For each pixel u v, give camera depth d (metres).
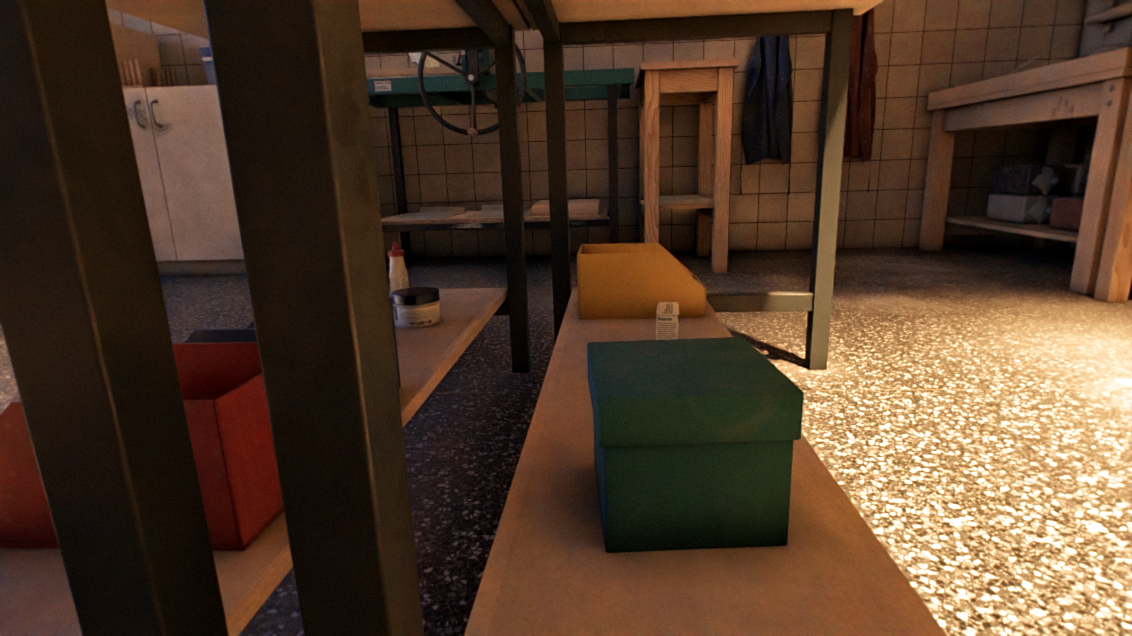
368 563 0.255
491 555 0.440
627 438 0.412
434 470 0.988
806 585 0.398
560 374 0.822
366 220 0.242
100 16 0.242
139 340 0.259
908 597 0.384
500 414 1.206
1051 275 2.407
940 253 3.042
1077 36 2.943
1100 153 1.989
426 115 3.231
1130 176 1.853
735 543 0.438
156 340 0.269
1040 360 1.422
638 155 3.208
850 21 1.223
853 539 0.445
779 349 1.568
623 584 0.405
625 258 1.084
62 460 0.252
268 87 0.211
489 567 0.426
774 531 0.437
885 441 1.040
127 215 0.254
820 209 1.315
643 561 0.428
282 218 0.221
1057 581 0.687
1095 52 2.261
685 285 1.088
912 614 0.370
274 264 0.226
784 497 0.430
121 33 2.959
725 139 2.545
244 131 0.215
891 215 3.199
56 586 0.421
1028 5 2.925
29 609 0.399
